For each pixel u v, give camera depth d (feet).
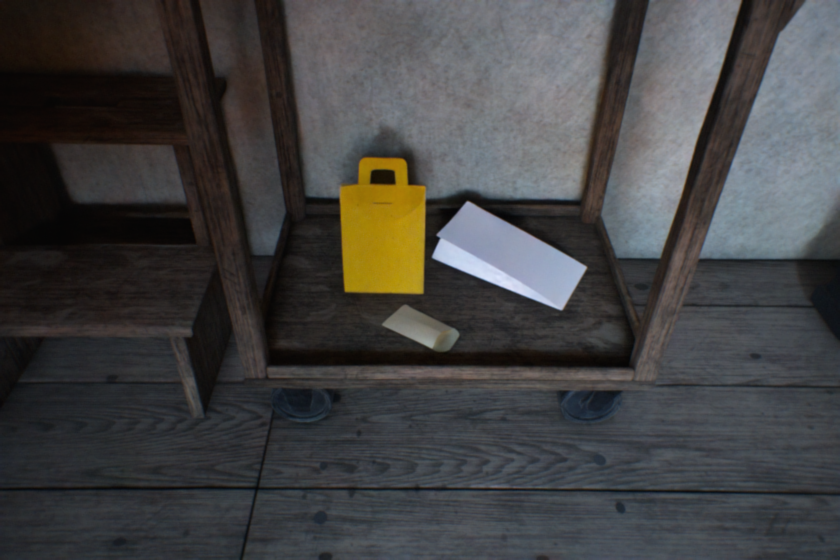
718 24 3.743
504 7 3.677
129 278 3.488
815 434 3.629
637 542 3.137
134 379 3.873
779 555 3.103
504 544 3.119
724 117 2.369
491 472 3.415
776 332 4.225
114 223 4.293
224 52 3.835
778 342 4.158
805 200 4.483
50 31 3.766
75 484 3.348
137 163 4.295
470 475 3.400
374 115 4.081
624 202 4.487
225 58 3.857
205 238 3.684
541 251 3.918
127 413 3.685
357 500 3.283
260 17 3.449
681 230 2.689
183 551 3.082
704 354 4.071
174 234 4.348
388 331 3.505
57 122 3.324
